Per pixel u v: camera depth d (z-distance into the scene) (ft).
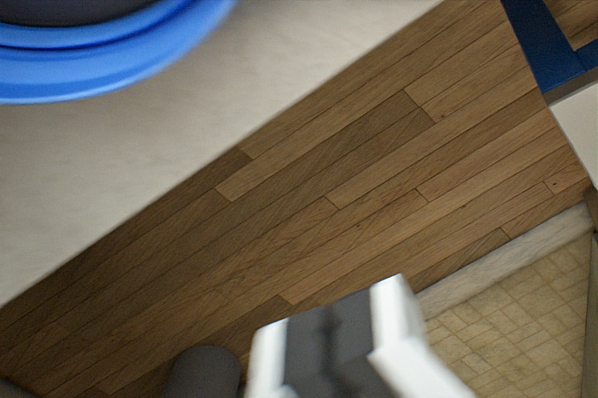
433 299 4.780
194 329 4.754
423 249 4.522
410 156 4.086
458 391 0.307
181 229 4.239
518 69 3.813
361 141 3.990
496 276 4.708
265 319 4.761
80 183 0.772
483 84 3.847
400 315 0.366
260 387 0.353
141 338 4.756
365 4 0.681
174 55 0.573
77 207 0.790
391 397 0.373
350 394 0.381
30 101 0.582
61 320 4.589
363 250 4.478
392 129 3.962
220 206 4.165
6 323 4.557
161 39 0.622
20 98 0.583
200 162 0.770
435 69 3.765
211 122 0.742
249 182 4.084
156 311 4.622
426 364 0.328
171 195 4.085
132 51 0.626
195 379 4.567
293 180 4.105
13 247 0.815
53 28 0.646
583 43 3.758
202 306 4.634
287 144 3.956
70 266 4.327
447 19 3.602
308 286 4.619
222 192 4.108
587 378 5.202
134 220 4.166
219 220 4.227
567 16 3.656
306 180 4.117
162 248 4.322
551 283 4.819
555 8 3.623
